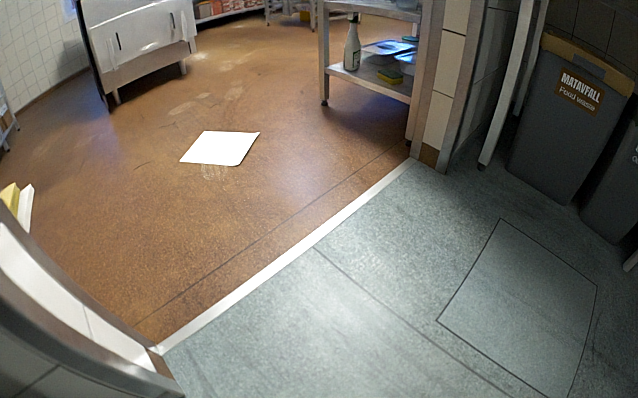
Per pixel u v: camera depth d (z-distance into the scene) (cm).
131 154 106.9
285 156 101.2
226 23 351.4
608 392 30.1
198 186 90.4
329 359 51.6
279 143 107.4
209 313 58.3
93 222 77.4
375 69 113.7
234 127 117.6
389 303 60.8
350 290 63.7
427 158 95.2
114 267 65.2
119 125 129.7
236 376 48.0
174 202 84.9
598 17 63.2
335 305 61.0
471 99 77.6
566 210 79.0
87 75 255.6
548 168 79.1
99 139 120.5
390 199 85.1
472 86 72.1
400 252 71.1
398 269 67.4
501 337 51.3
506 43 84.8
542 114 72.0
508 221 77.1
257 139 109.9
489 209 81.1
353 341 54.5
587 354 41.1
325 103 129.3
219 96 143.7
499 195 85.6
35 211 80.1
